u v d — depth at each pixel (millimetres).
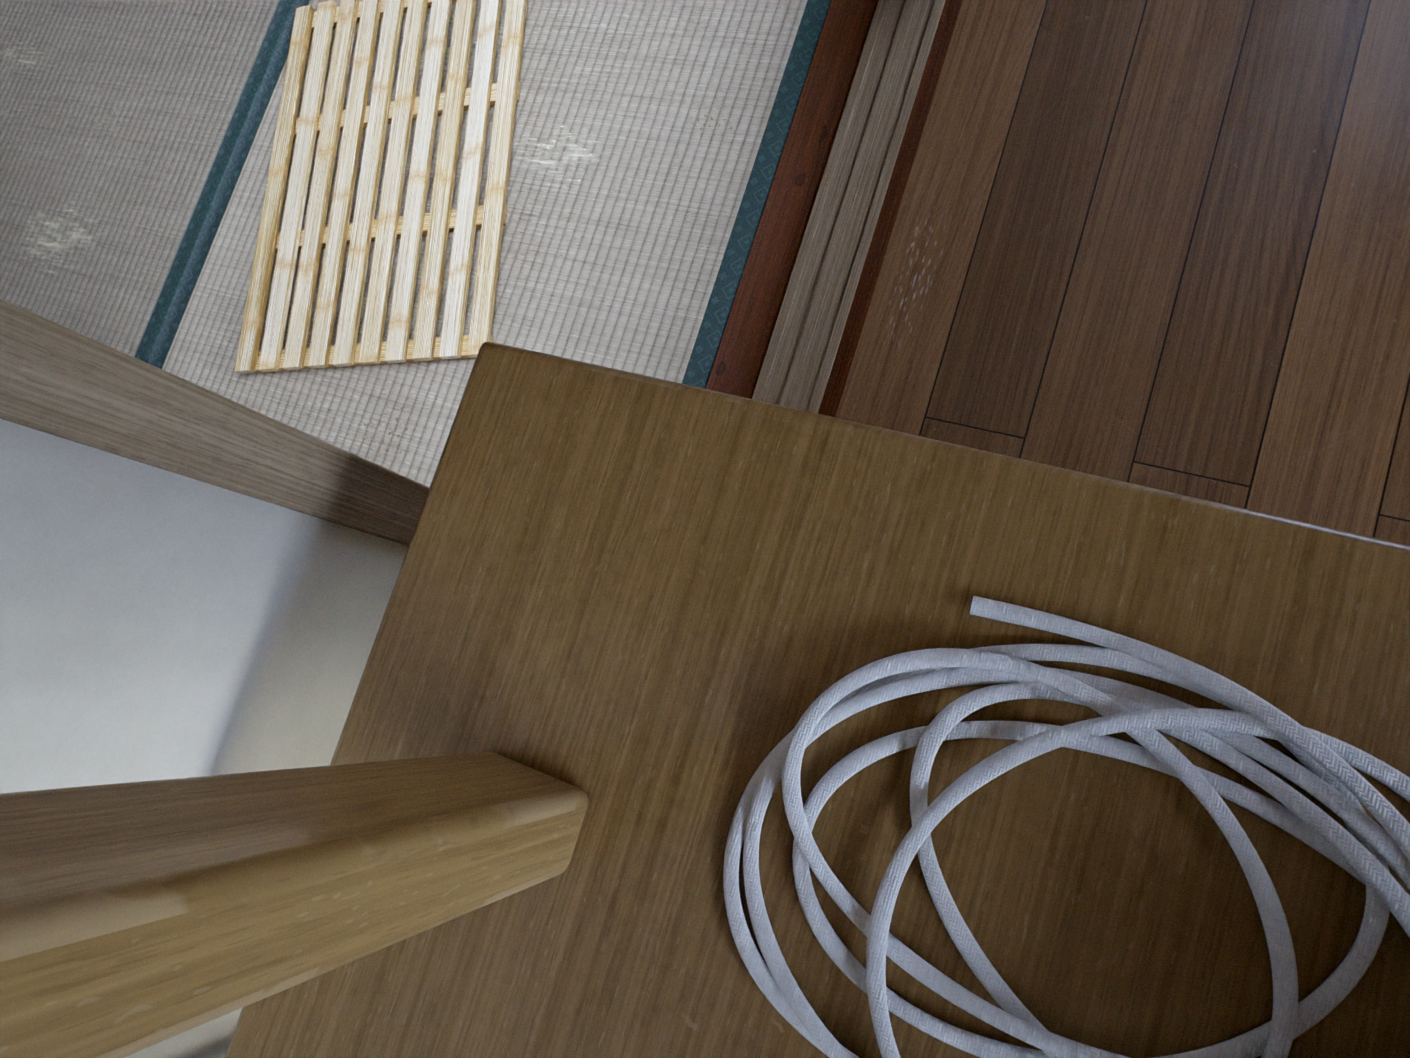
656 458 254
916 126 1009
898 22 1043
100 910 100
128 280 1357
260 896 123
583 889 234
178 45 1438
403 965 245
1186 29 937
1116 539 212
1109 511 214
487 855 186
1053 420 895
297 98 1299
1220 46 922
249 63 1376
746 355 1014
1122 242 911
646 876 230
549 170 1156
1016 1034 192
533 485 265
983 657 211
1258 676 198
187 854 118
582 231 1120
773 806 224
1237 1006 186
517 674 253
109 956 101
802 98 1062
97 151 1444
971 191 973
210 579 282
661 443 255
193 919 112
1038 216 944
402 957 246
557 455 264
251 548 295
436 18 1242
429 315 1136
